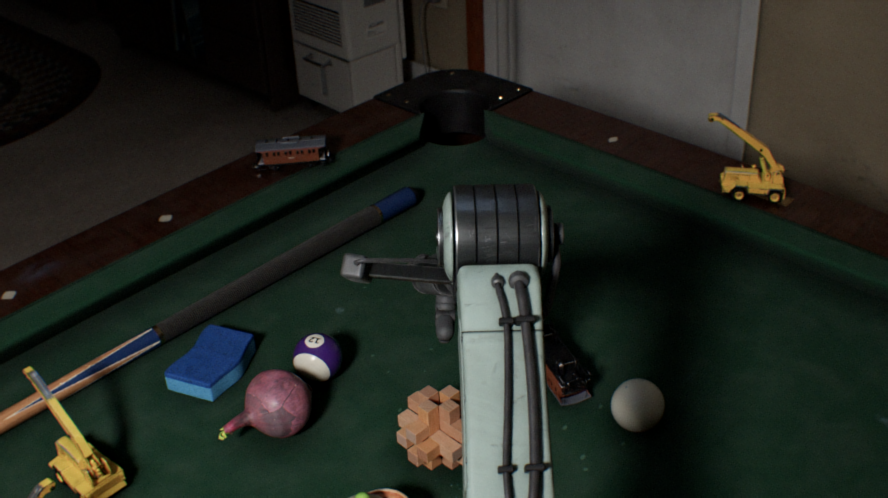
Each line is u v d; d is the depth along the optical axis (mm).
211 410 1097
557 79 3356
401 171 1548
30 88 3947
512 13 3341
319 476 1005
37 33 4535
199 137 3456
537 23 3309
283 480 1002
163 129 3531
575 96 3331
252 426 1072
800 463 982
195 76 3941
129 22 4087
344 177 1479
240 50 3552
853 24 2424
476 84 1708
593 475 988
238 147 3371
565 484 980
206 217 1372
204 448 1046
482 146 1607
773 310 1202
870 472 963
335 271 1321
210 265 1348
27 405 1082
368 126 1591
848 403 1052
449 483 989
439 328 920
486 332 628
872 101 2479
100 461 979
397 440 993
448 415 964
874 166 2554
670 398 1078
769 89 2691
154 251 1305
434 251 1351
